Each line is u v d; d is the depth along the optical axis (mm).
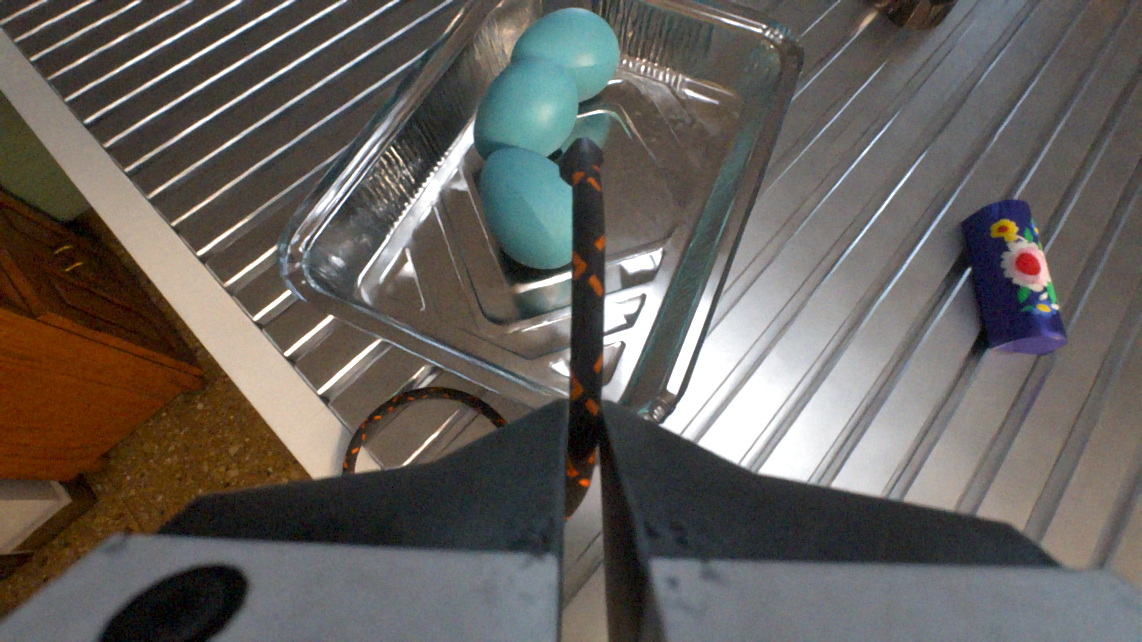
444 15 380
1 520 843
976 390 266
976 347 289
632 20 340
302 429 257
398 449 250
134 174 324
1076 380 269
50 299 741
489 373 222
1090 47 378
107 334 804
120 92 345
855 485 246
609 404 93
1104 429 258
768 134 278
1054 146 336
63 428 854
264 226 302
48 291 753
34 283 737
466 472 53
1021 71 365
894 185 335
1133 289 292
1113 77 365
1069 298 302
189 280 290
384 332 228
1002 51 375
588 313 81
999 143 336
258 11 380
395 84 350
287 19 377
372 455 250
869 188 319
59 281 813
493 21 327
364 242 283
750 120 313
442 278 289
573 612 223
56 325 727
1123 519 242
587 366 82
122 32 370
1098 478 248
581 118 339
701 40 332
